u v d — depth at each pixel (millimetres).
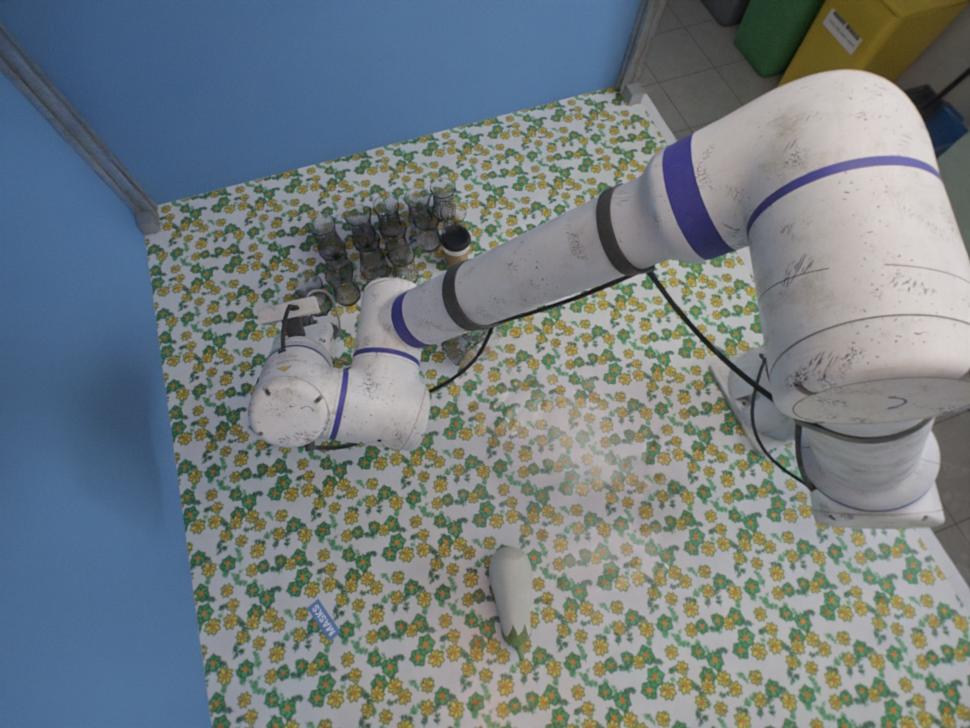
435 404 1078
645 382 1100
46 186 890
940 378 292
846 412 357
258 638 913
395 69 1156
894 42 1925
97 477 777
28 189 837
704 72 2487
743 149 404
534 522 991
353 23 1035
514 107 1373
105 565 733
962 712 879
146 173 1176
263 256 1212
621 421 1068
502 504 1003
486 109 1347
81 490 734
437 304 668
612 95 1415
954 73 2096
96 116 1025
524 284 579
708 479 1024
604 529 987
